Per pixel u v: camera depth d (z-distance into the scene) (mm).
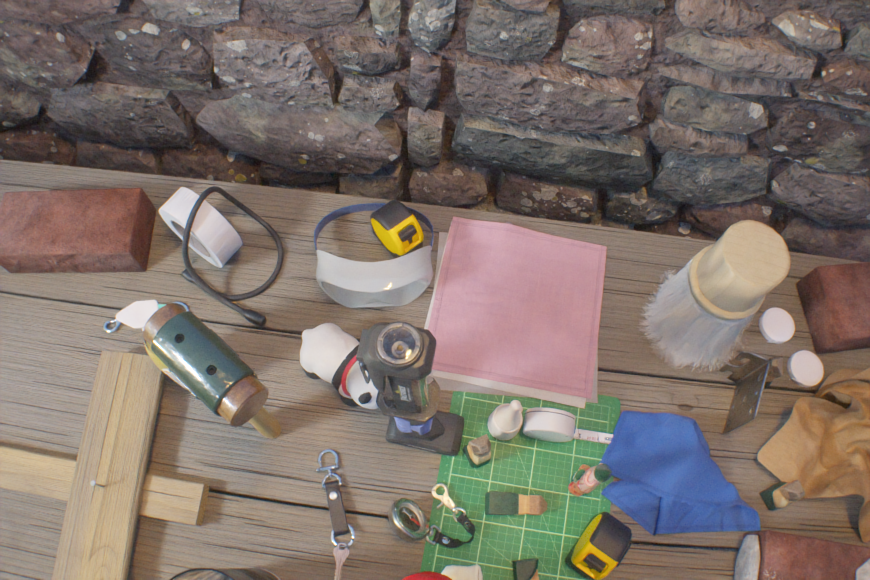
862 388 858
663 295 886
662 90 1172
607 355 892
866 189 1293
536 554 784
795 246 1524
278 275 921
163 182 974
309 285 917
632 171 1344
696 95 1155
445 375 870
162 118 1379
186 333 561
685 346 853
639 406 865
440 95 1266
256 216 939
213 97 1343
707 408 867
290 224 953
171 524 782
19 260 864
